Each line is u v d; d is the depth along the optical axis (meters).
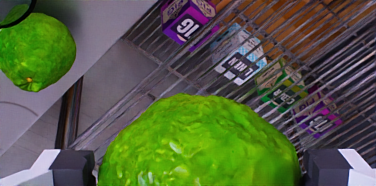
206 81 1.167
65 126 0.567
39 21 0.382
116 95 0.870
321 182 0.130
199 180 0.120
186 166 0.122
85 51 0.444
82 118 0.769
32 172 0.126
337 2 0.891
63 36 0.391
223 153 0.124
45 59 0.374
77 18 0.417
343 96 0.516
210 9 0.727
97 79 0.857
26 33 0.371
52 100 0.486
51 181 0.128
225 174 0.123
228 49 0.760
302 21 0.914
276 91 0.815
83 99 0.798
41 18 0.386
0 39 0.377
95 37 0.433
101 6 0.410
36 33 0.374
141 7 0.414
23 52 0.367
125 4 0.411
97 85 0.847
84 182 0.131
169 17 0.711
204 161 0.123
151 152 0.125
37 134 0.681
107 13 0.416
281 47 0.464
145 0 0.409
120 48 0.972
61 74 0.400
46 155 0.138
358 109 0.539
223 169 0.123
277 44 0.457
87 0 0.405
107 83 0.872
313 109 0.873
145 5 0.413
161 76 1.025
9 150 0.631
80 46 0.439
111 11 0.415
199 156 0.123
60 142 0.550
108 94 0.855
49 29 0.381
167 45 1.129
